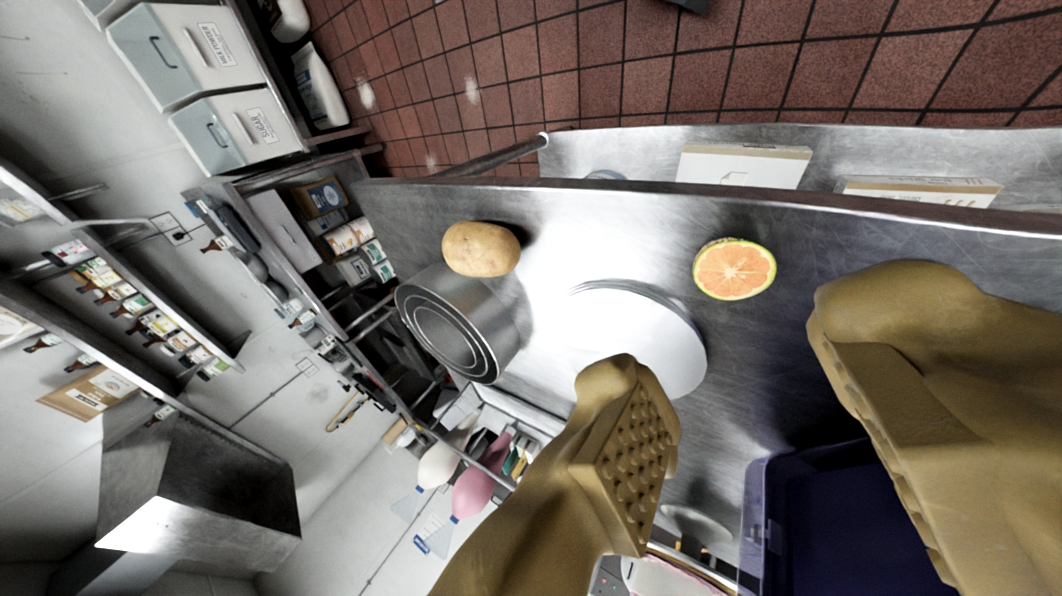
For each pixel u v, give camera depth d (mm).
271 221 1235
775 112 700
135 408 1319
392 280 2387
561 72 919
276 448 2054
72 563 1119
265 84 1193
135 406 1318
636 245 255
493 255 290
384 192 419
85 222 1046
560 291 349
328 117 1529
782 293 211
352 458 2715
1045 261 121
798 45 598
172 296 1376
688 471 459
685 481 487
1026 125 476
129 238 1182
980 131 406
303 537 2286
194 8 887
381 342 2552
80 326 1049
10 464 997
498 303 431
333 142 1889
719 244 191
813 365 231
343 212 1929
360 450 2781
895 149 482
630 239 254
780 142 580
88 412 1107
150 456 1182
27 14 828
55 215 855
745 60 667
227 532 1293
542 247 319
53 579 1076
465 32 985
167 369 1416
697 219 213
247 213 1126
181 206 1323
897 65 528
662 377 331
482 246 288
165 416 1302
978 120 507
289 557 2166
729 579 402
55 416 1075
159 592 1384
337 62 1401
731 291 207
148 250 1252
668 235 233
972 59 468
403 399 3146
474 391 776
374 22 1140
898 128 463
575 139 822
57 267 1005
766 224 189
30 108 869
